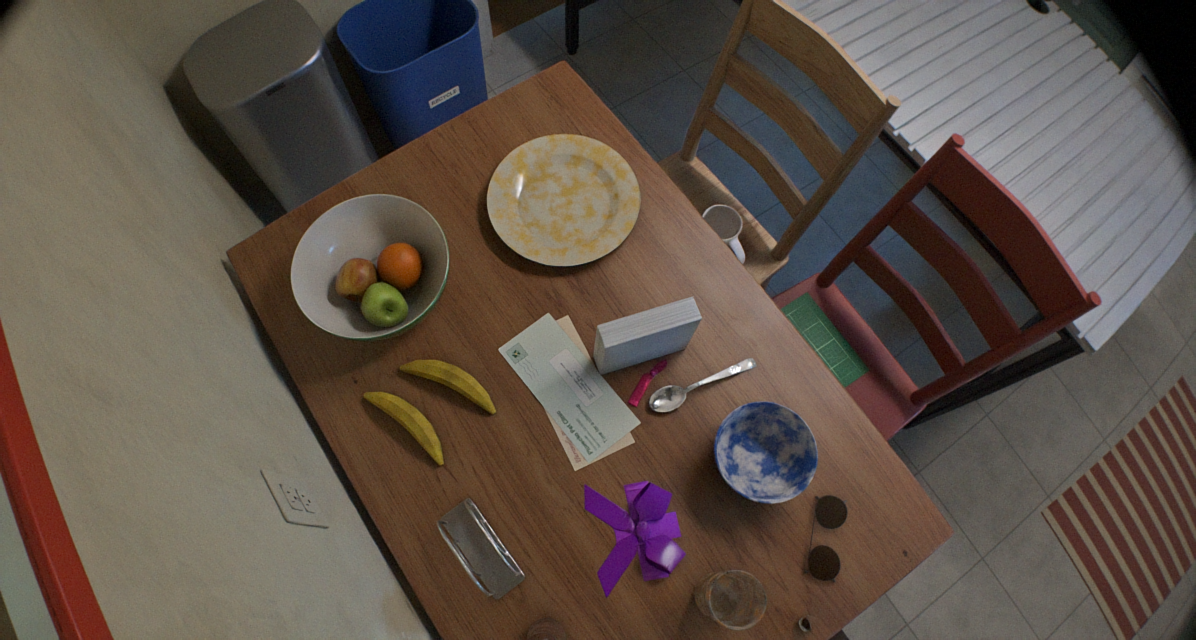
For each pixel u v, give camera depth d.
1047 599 1.535
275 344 0.971
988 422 1.671
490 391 0.942
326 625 0.568
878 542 0.869
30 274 0.413
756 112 1.964
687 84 1.999
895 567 0.859
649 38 2.057
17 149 0.483
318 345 0.968
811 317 1.282
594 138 1.062
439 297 0.889
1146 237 1.039
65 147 0.605
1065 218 1.035
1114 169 1.067
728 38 1.083
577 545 0.878
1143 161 1.075
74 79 0.753
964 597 1.546
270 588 0.508
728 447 0.899
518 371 0.948
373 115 1.991
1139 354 1.717
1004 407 1.682
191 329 0.698
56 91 0.657
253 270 1.008
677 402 0.928
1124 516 1.584
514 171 1.026
